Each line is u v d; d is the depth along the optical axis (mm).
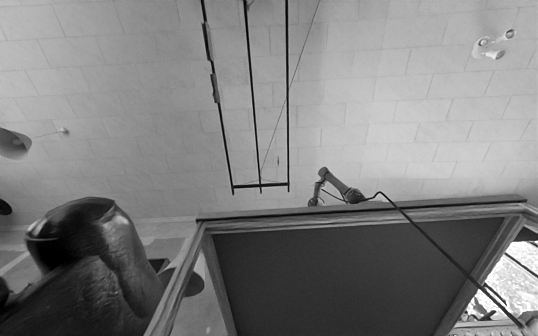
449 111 2498
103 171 2895
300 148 2800
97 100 2453
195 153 2799
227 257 720
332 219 610
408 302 874
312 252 717
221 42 2208
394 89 2445
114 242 701
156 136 2676
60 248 584
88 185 2995
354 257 734
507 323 1236
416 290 835
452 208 625
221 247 696
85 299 615
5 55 2219
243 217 637
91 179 2950
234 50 2245
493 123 2512
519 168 2738
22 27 2108
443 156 2764
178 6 2057
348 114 2599
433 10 2076
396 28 2173
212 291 2137
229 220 634
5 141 2114
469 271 786
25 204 3125
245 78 2378
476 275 775
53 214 617
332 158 2881
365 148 2820
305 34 2191
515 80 2284
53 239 573
